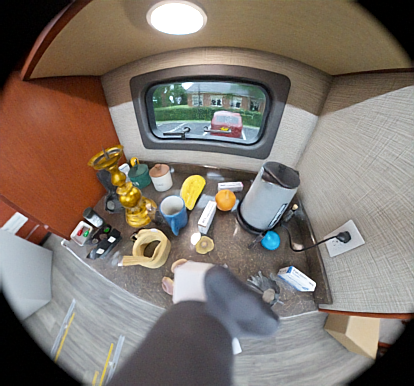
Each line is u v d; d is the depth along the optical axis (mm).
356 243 137
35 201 126
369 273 87
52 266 517
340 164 218
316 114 284
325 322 434
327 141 265
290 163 470
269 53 188
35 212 125
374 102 87
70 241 238
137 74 259
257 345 426
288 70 211
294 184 230
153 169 450
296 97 268
